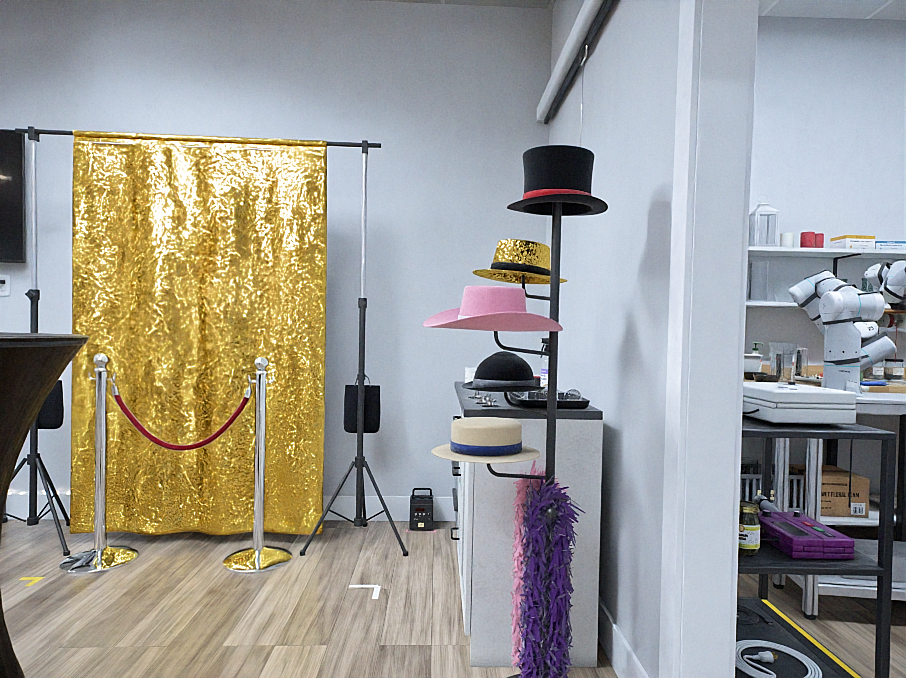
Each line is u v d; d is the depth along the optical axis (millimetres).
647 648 1700
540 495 1625
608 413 2120
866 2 3303
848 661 2062
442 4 3374
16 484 3356
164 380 2965
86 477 2981
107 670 1909
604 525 2144
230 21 3332
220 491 2981
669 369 1528
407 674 1909
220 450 2975
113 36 3310
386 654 2023
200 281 2993
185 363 3003
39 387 1315
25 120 3304
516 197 3419
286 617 2267
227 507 2991
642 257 1801
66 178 3321
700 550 1465
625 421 1929
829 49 3465
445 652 2043
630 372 1889
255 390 2776
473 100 3395
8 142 3222
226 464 2982
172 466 2995
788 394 1606
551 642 1641
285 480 3013
